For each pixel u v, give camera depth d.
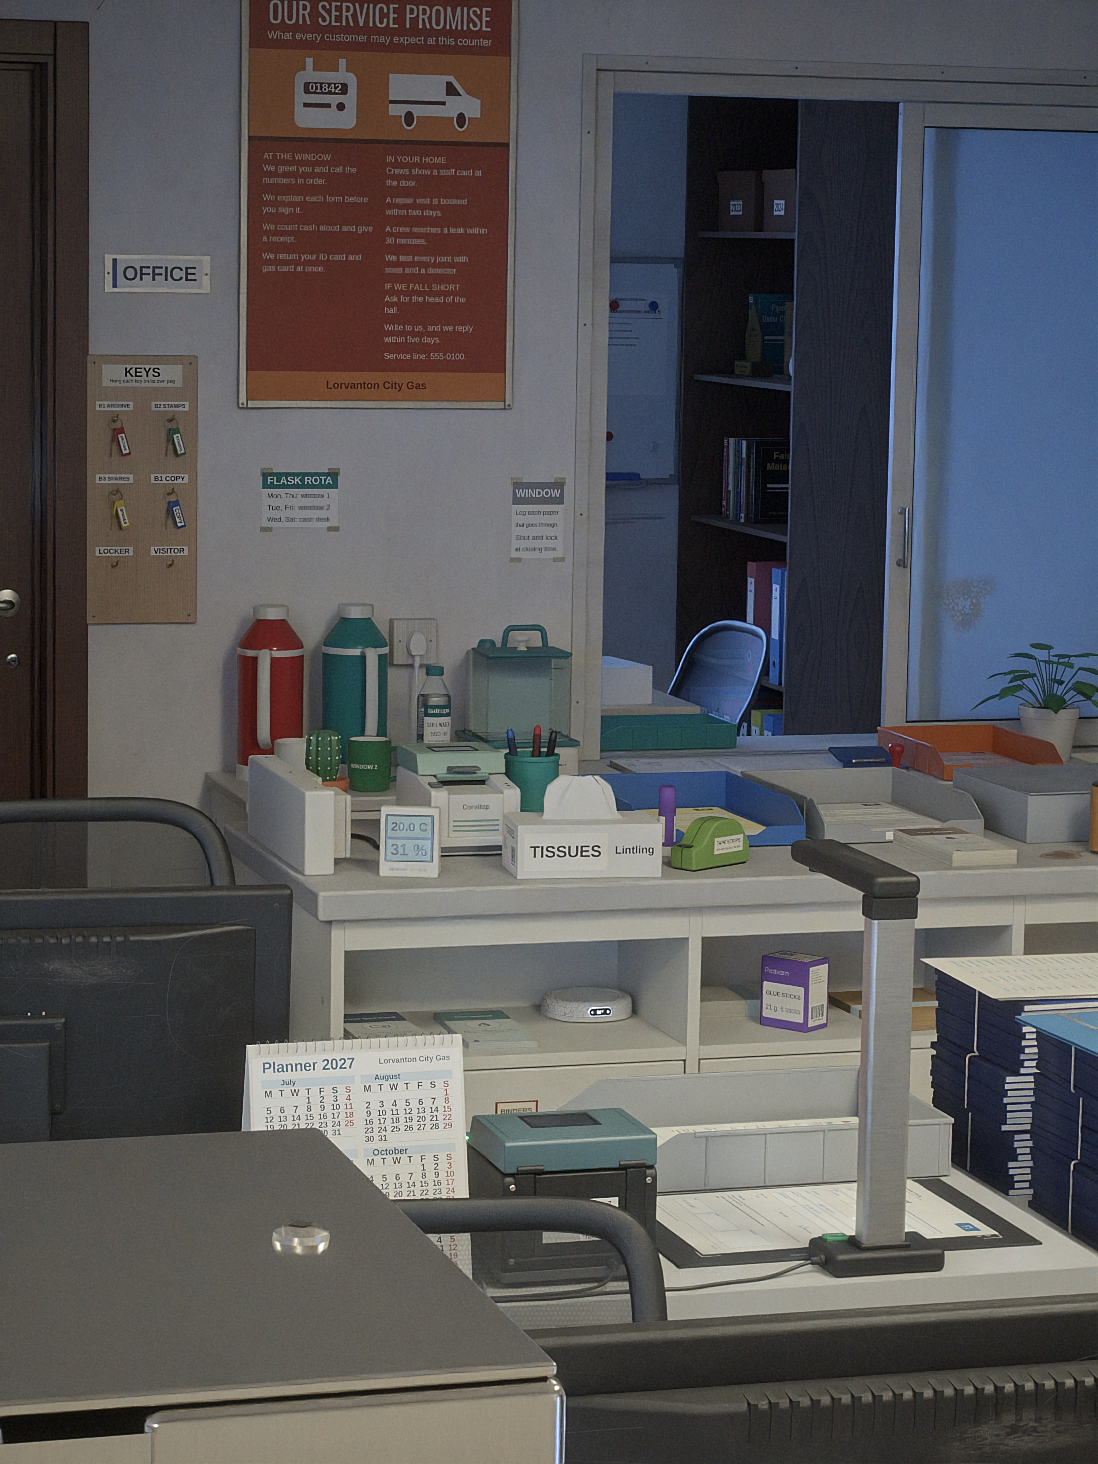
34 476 7.008
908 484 7.486
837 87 7.323
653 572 11.061
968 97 7.405
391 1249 0.375
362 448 7.113
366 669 6.961
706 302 10.961
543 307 7.181
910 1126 3.747
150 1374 0.332
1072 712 7.425
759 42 7.238
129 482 6.975
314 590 7.122
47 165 6.869
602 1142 3.340
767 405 11.058
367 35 7.002
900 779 5.748
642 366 10.952
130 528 6.987
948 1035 3.960
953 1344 2.055
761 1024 5.288
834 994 5.456
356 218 7.041
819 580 10.198
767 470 10.696
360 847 5.298
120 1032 3.309
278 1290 0.359
